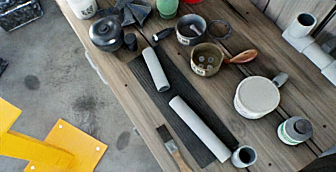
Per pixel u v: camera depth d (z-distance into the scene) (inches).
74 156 63.44
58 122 67.45
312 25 24.35
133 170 60.88
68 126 66.67
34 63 76.32
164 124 28.55
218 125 28.02
